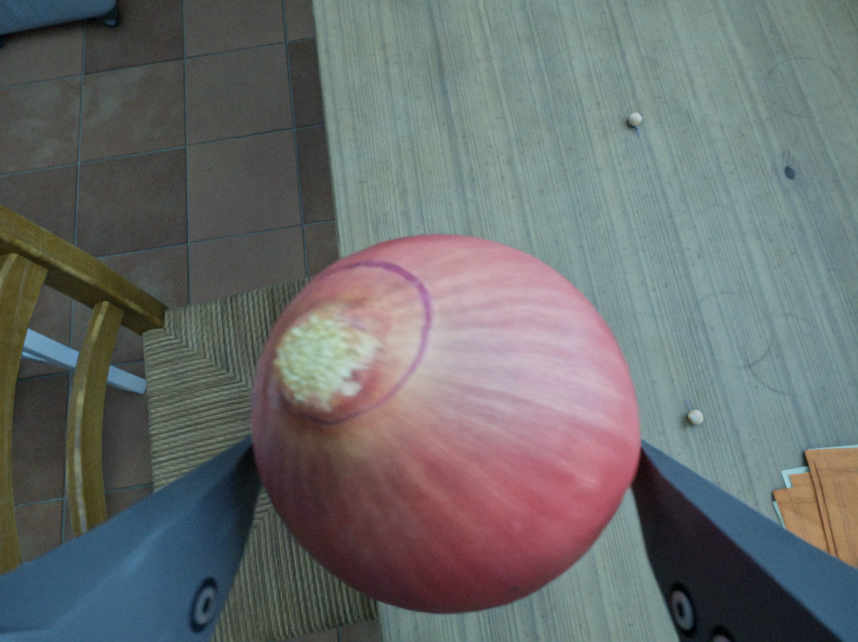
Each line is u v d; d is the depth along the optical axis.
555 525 0.096
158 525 0.090
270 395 0.093
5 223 0.573
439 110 0.554
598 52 0.564
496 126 0.545
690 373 0.467
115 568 0.080
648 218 0.509
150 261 1.368
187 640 0.098
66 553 0.083
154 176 1.438
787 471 0.440
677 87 0.547
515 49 0.570
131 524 0.090
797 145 0.523
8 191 1.447
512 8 0.585
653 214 0.510
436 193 0.527
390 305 0.091
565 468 0.093
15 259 0.594
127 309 0.749
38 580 0.077
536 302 0.100
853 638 0.068
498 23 0.581
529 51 0.568
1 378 0.562
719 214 0.507
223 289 1.338
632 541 0.432
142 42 1.566
